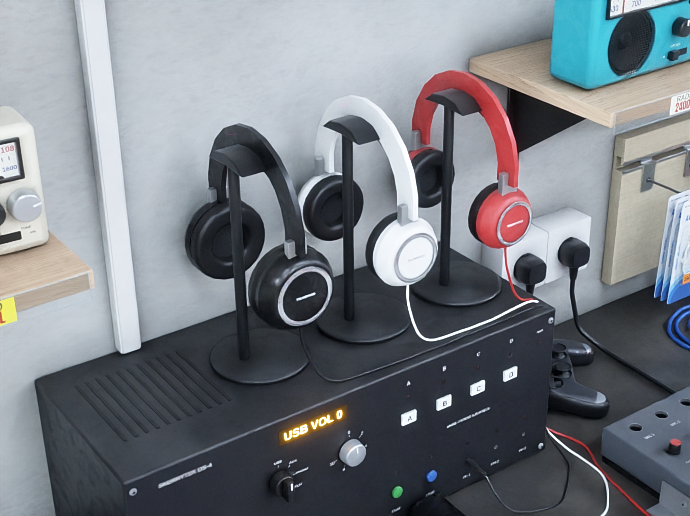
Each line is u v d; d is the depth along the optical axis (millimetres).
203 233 1272
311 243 1443
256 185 1362
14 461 1313
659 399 1604
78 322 1293
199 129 1289
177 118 1267
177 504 1175
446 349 1327
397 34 1397
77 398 1251
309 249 1195
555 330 1765
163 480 1152
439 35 1435
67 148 1206
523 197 1333
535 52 1489
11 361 1263
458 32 1451
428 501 1383
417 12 1402
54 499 1353
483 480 1455
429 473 1382
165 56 1231
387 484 1349
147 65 1223
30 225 1009
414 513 1378
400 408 1313
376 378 1277
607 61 1348
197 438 1186
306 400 1242
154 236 1308
